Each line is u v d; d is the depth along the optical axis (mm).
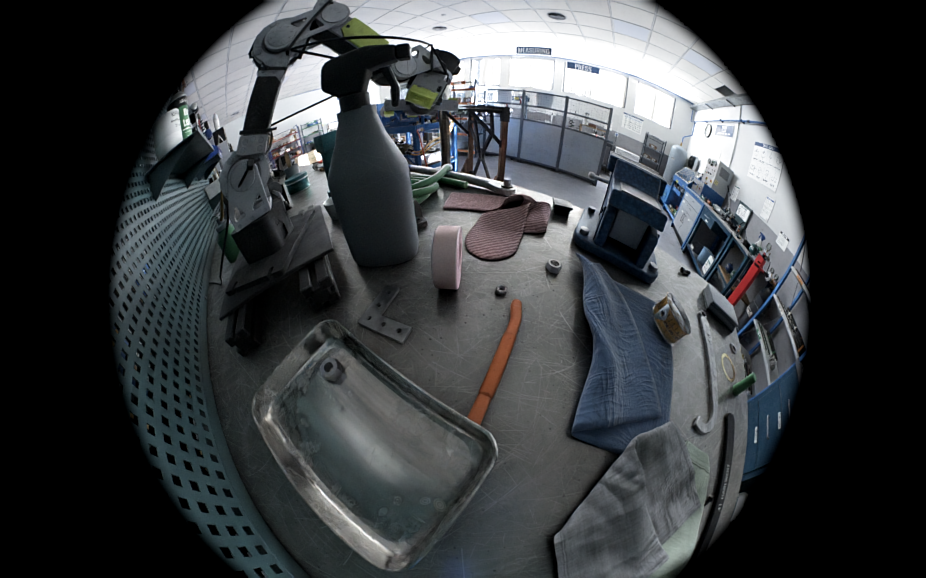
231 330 158
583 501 97
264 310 230
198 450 57
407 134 2813
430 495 108
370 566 63
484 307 233
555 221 365
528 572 61
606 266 282
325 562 54
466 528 96
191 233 237
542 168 3734
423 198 403
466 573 66
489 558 76
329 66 96
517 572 63
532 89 4059
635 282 260
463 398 169
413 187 383
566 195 2749
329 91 119
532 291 248
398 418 146
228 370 161
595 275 224
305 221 282
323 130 5780
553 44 2150
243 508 51
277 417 131
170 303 104
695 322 202
